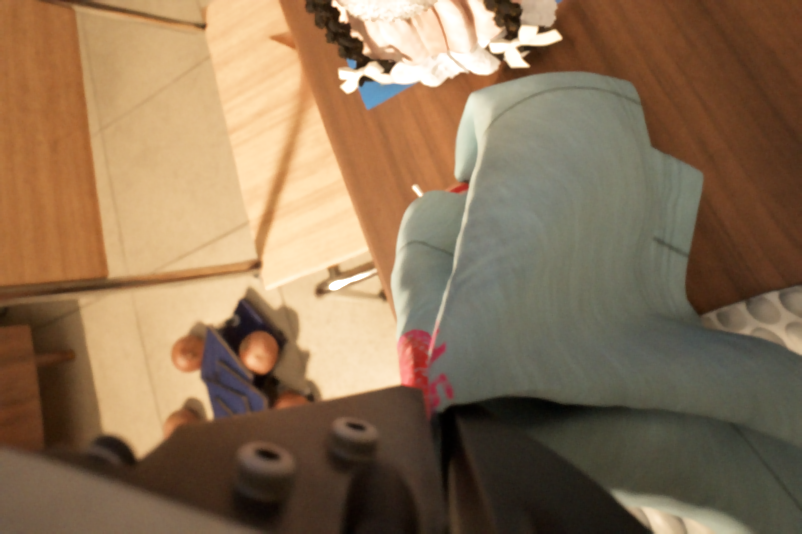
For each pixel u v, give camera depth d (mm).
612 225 188
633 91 267
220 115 1381
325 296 680
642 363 137
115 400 1325
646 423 135
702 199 247
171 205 1387
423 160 318
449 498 88
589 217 167
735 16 258
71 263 557
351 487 63
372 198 327
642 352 145
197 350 1194
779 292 224
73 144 624
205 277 651
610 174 192
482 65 279
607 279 181
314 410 84
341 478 63
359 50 281
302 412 82
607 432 125
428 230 246
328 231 671
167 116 1468
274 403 1059
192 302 1285
